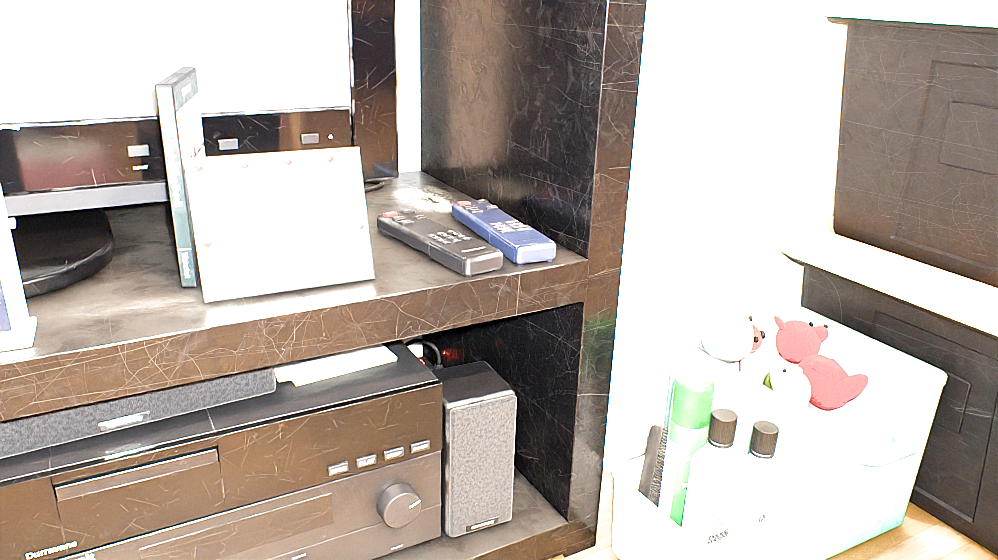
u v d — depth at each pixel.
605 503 1.107
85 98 0.759
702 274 1.188
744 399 0.967
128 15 0.753
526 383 1.016
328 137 0.889
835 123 1.223
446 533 0.933
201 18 0.786
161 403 0.732
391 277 0.777
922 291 0.990
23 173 0.751
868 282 1.056
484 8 0.958
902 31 0.999
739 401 0.975
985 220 0.966
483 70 0.985
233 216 0.706
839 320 1.159
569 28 0.810
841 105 1.215
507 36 0.921
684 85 1.044
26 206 0.765
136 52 0.767
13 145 0.739
